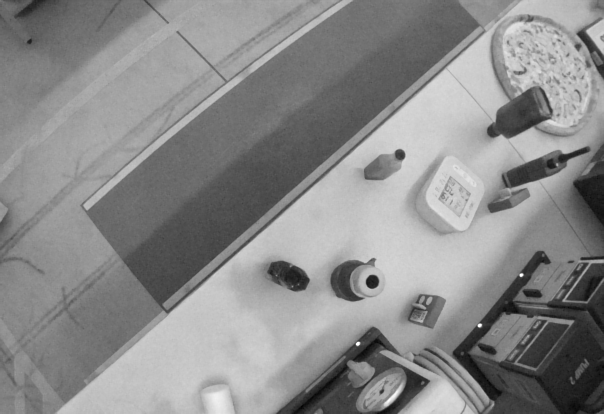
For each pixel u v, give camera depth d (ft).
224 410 1.921
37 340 4.899
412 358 1.861
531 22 2.383
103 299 4.993
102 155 5.201
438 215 2.059
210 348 2.100
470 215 2.077
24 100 5.264
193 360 2.090
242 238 5.113
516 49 2.341
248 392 2.079
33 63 5.334
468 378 1.411
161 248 5.072
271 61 5.399
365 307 2.146
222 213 5.143
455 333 2.142
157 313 4.995
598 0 2.398
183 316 2.115
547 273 2.004
